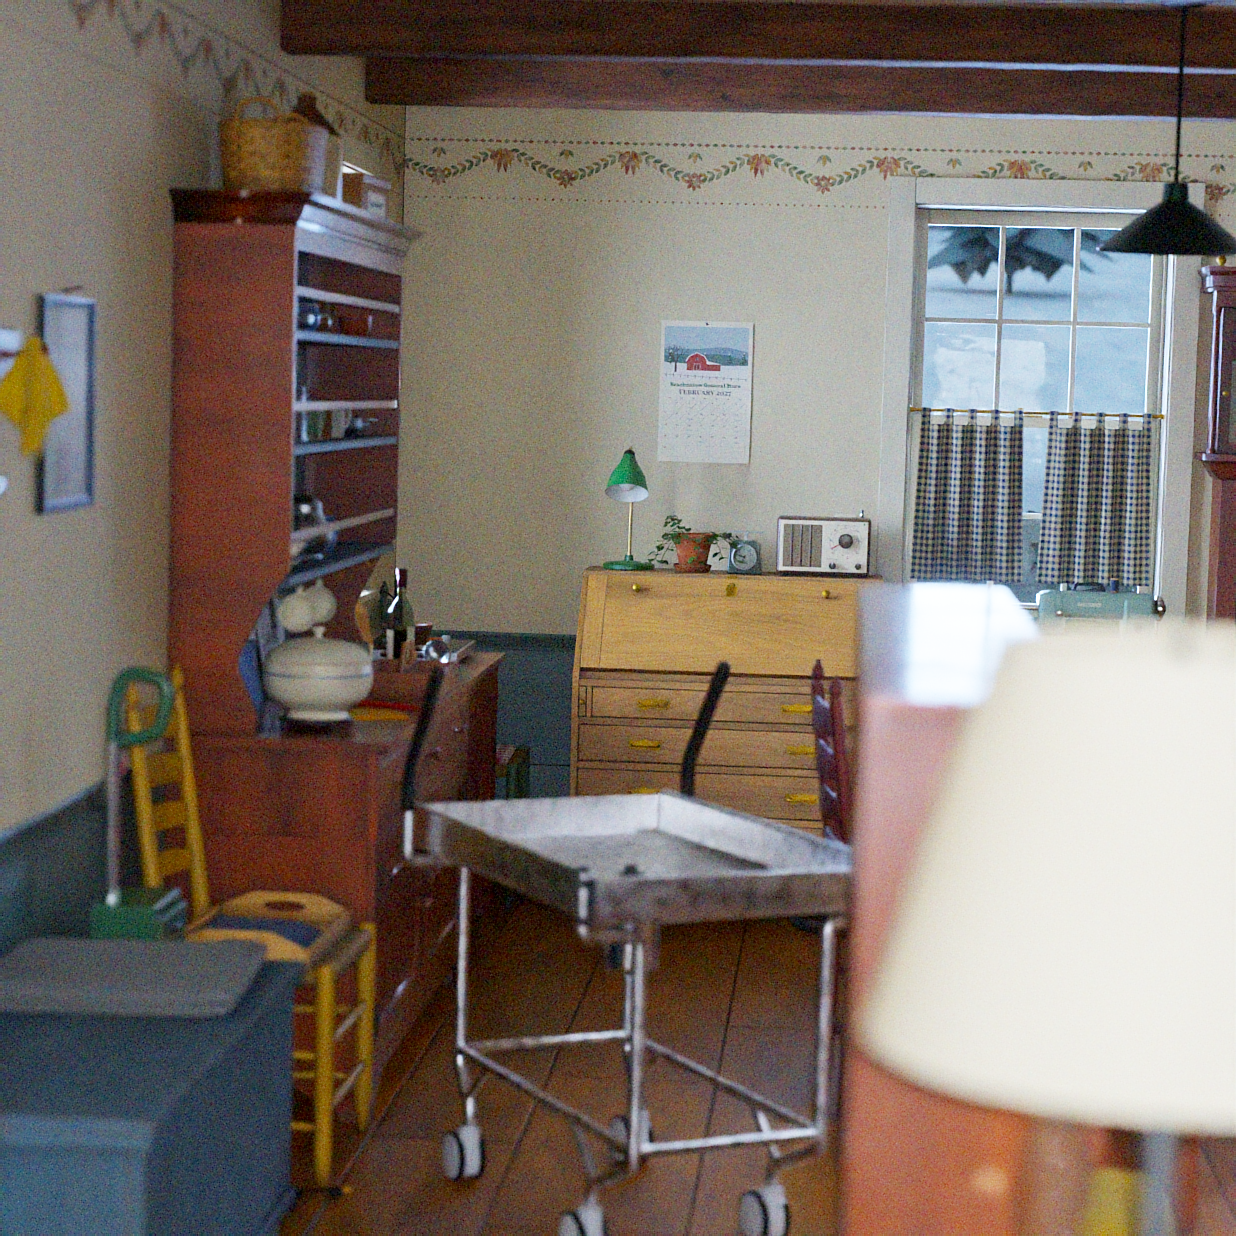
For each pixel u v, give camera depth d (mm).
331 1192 5665
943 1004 1769
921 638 3256
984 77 8241
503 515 9250
